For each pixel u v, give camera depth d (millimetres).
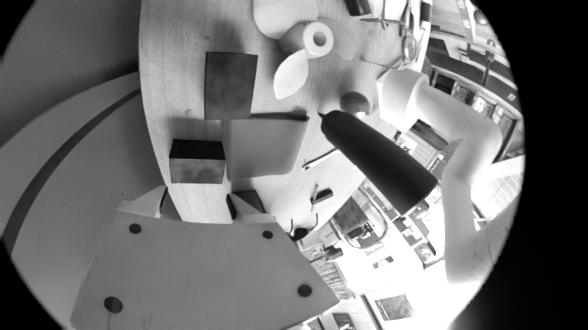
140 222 57
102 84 103
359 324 2291
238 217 109
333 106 249
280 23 131
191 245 56
